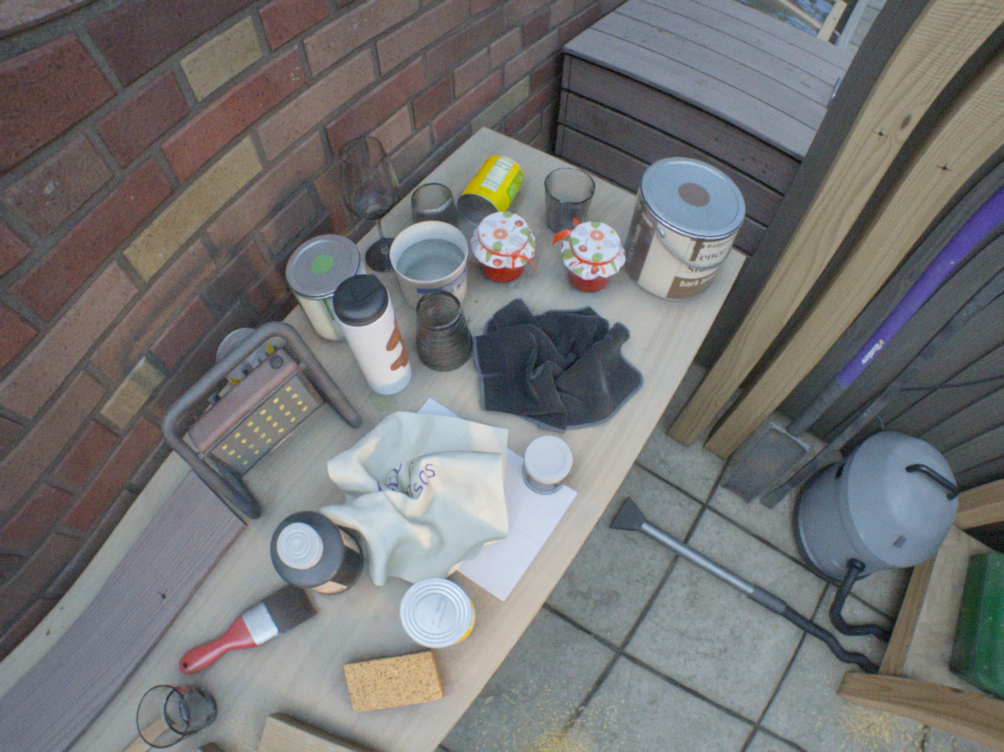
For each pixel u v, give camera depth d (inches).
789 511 56.47
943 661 40.44
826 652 49.01
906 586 51.63
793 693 47.25
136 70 16.57
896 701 38.30
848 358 47.27
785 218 40.58
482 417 29.94
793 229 40.98
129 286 22.05
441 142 39.47
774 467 52.23
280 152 26.46
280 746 20.69
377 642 24.64
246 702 22.78
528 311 31.37
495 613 25.41
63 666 22.59
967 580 43.30
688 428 57.16
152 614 24.03
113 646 23.09
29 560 22.88
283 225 29.96
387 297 24.51
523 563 26.49
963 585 43.49
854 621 50.32
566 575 54.00
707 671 49.08
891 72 22.63
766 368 46.82
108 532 27.61
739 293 50.72
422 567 26.11
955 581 43.70
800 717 45.98
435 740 22.47
